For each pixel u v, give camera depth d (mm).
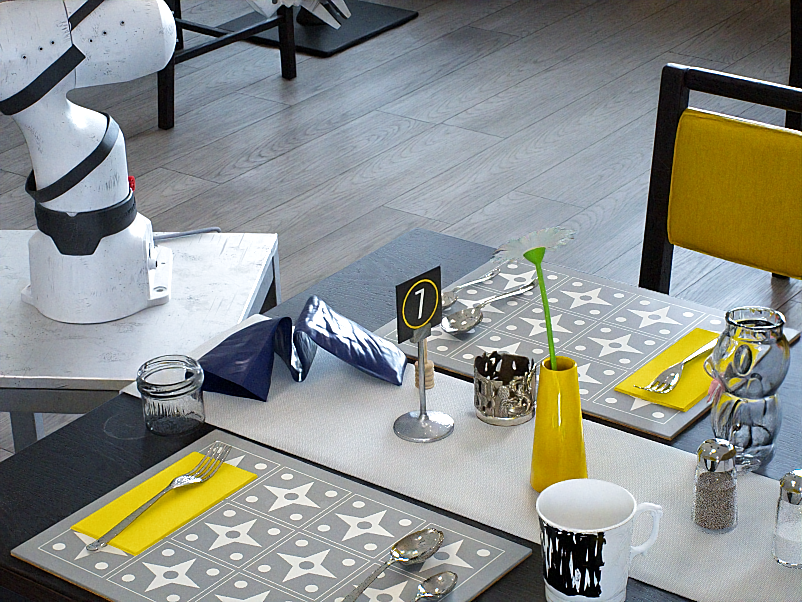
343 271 2354
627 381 2072
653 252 2686
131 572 1792
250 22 5580
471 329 2180
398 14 5597
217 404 2073
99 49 2357
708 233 2620
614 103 4962
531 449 1968
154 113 5015
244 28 5039
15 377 2362
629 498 1717
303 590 1757
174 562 1804
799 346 2145
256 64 5318
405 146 4755
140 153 4776
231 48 5443
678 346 2137
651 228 2681
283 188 4552
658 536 1821
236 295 2535
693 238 2638
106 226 2445
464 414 2035
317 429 2019
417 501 1892
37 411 2380
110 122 2436
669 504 1869
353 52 5377
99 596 1769
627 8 5630
